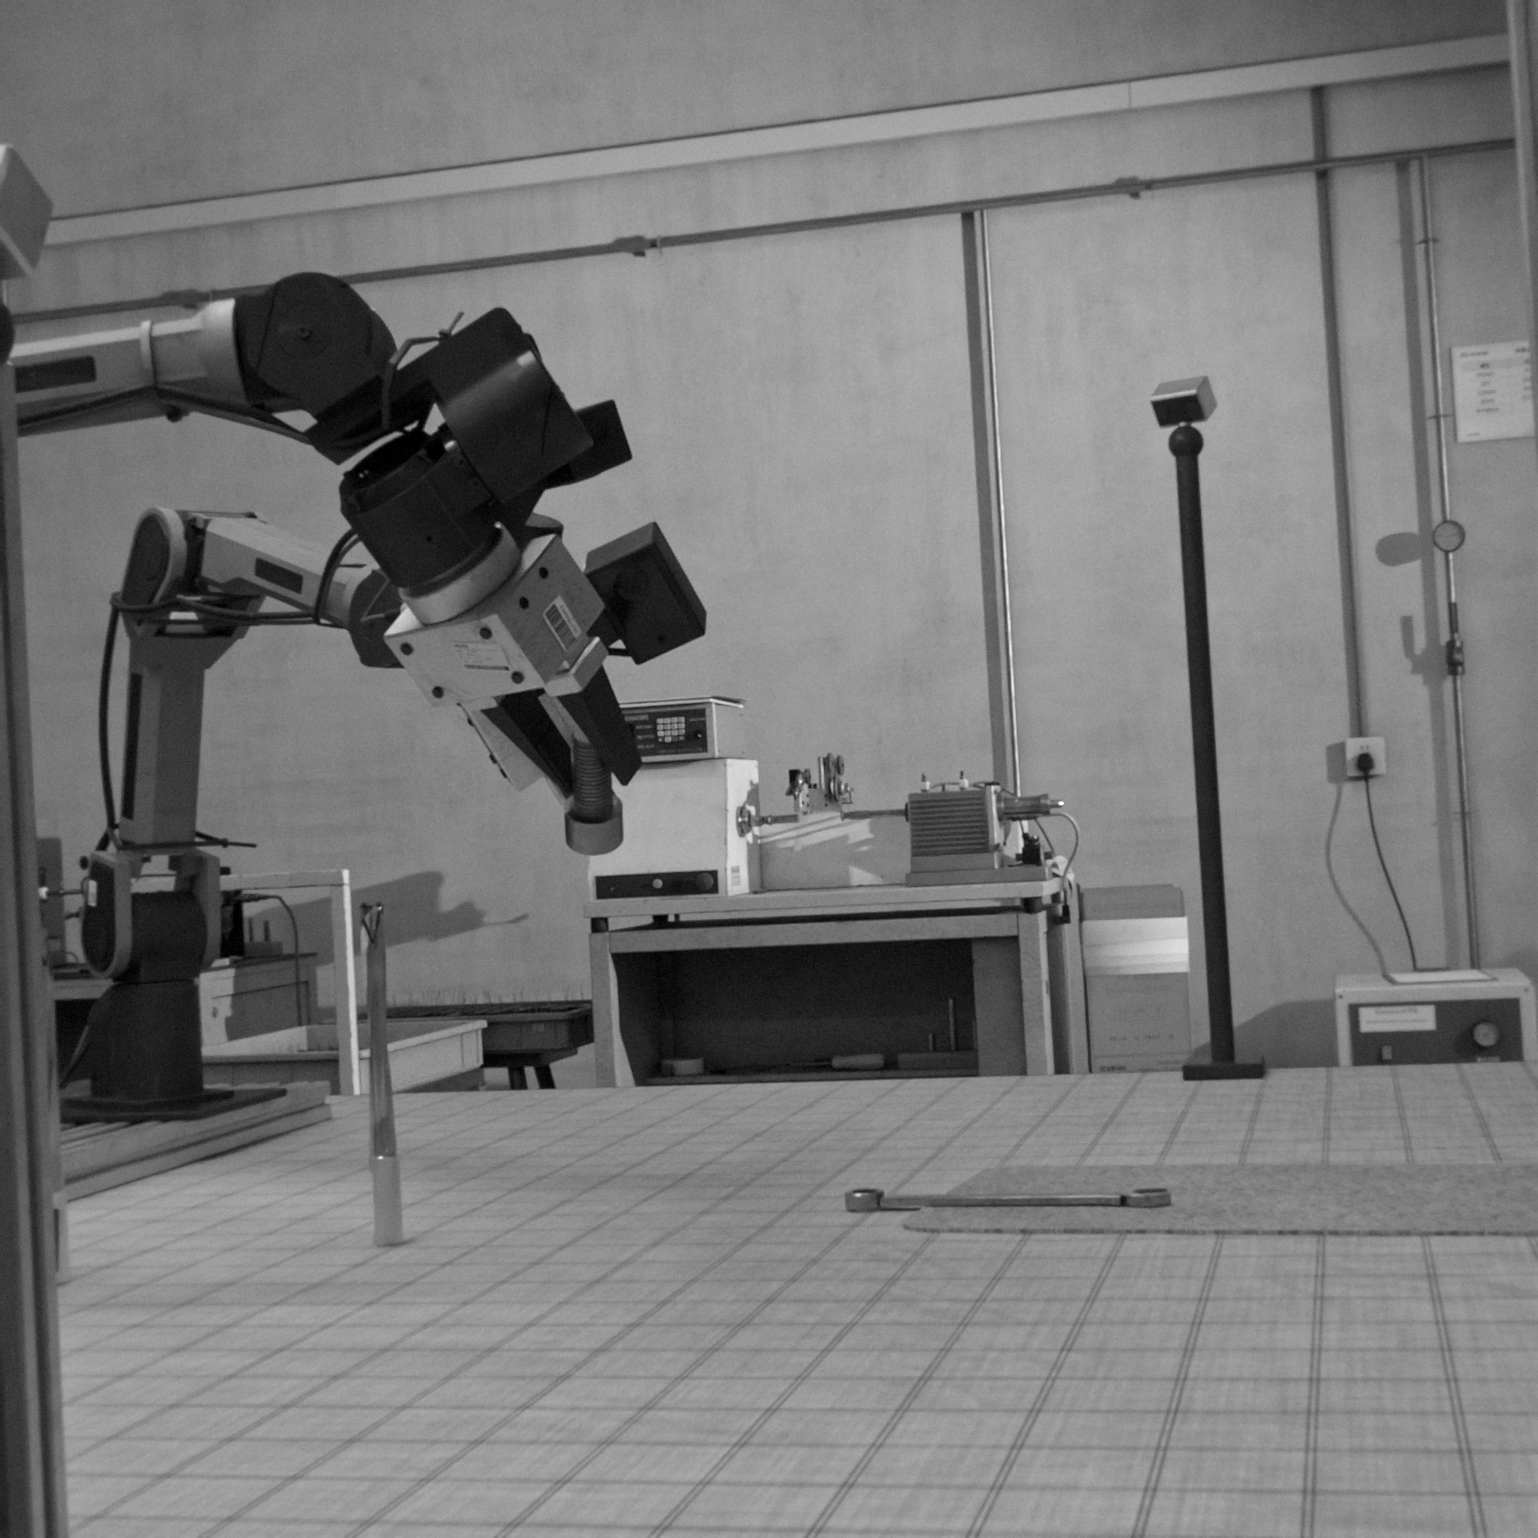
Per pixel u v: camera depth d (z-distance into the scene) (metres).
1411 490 5.411
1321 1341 0.914
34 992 0.663
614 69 5.888
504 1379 0.927
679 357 5.837
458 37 5.990
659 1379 0.912
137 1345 1.031
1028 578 5.621
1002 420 5.641
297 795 6.069
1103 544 5.579
